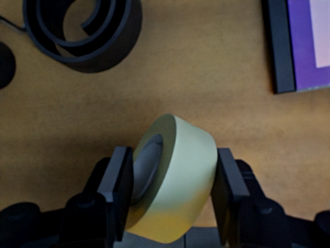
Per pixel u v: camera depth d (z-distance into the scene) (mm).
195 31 199
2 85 229
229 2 193
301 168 190
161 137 124
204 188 99
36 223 75
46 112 227
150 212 97
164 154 104
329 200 188
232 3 192
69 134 224
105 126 218
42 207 234
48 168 230
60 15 213
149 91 208
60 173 228
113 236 90
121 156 108
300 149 190
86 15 215
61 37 210
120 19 191
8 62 221
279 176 194
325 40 173
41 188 233
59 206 231
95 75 216
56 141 227
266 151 194
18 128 234
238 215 78
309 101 186
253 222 71
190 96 202
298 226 77
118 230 95
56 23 209
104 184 91
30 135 232
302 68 177
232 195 84
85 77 218
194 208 99
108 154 219
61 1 206
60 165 228
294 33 177
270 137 193
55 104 225
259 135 194
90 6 213
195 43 199
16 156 236
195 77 201
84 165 224
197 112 202
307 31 175
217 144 201
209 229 1002
